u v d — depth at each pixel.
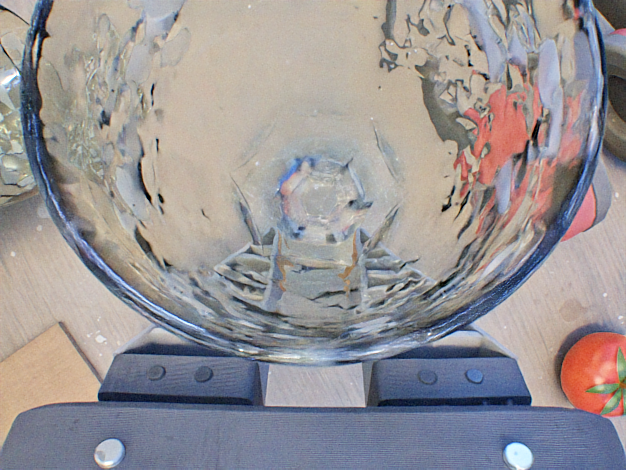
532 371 0.289
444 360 0.109
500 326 0.286
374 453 0.081
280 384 0.276
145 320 0.269
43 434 0.084
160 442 0.082
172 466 0.078
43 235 0.263
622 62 0.228
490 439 0.083
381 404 0.101
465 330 0.123
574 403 0.267
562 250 0.288
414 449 0.081
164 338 0.118
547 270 0.288
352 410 0.090
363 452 0.081
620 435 0.296
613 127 0.267
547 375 0.290
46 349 0.260
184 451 0.080
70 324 0.266
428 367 0.107
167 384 0.102
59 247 0.264
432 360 0.109
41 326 0.264
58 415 0.087
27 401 0.260
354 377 0.280
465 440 0.083
